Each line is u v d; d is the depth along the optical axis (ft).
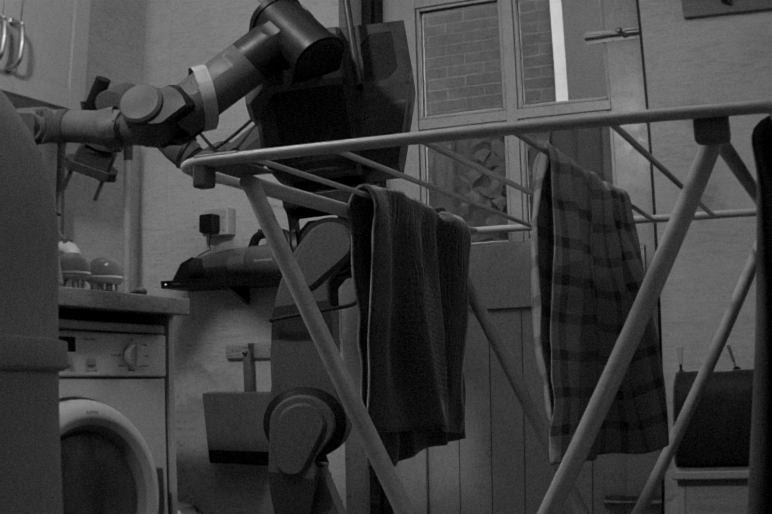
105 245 10.202
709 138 2.564
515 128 2.735
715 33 8.427
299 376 6.370
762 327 2.718
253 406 9.621
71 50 8.417
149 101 5.884
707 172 2.629
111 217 10.308
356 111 6.383
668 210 8.467
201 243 10.324
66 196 9.752
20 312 2.564
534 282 3.053
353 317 9.783
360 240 3.800
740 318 8.136
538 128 2.713
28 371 2.582
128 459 7.228
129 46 10.686
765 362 2.701
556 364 2.953
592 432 2.672
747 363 8.075
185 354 10.276
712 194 8.327
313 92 6.325
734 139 8.290
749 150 8.230
